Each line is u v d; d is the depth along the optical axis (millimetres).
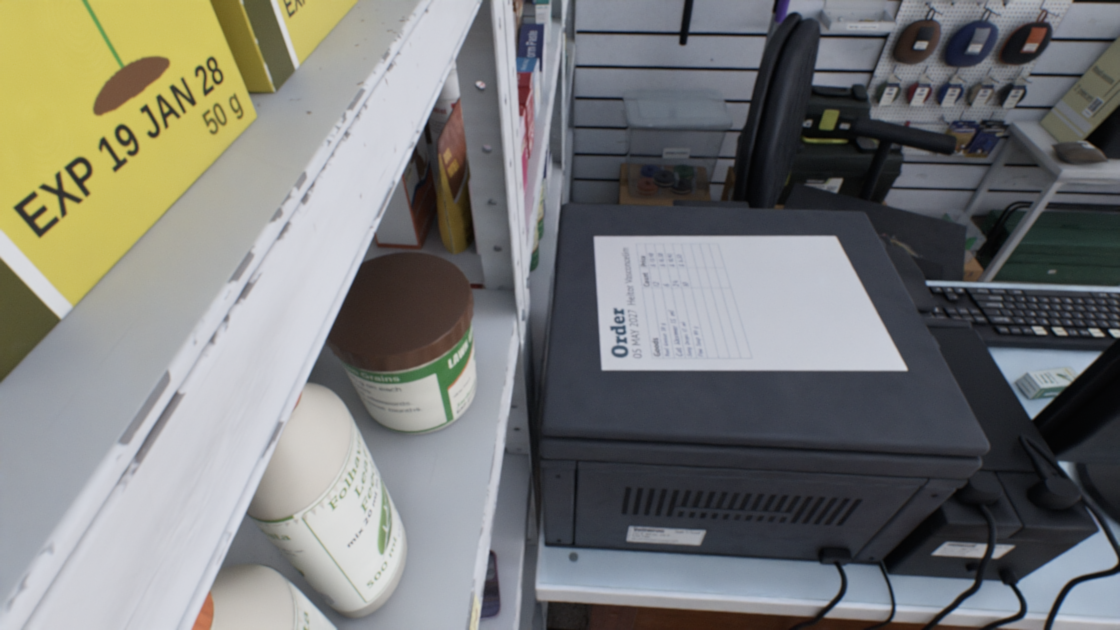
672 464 535
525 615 920
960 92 1853
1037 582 671
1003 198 2184
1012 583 628
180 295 100
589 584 672
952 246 1440
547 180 1141
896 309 606
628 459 530
